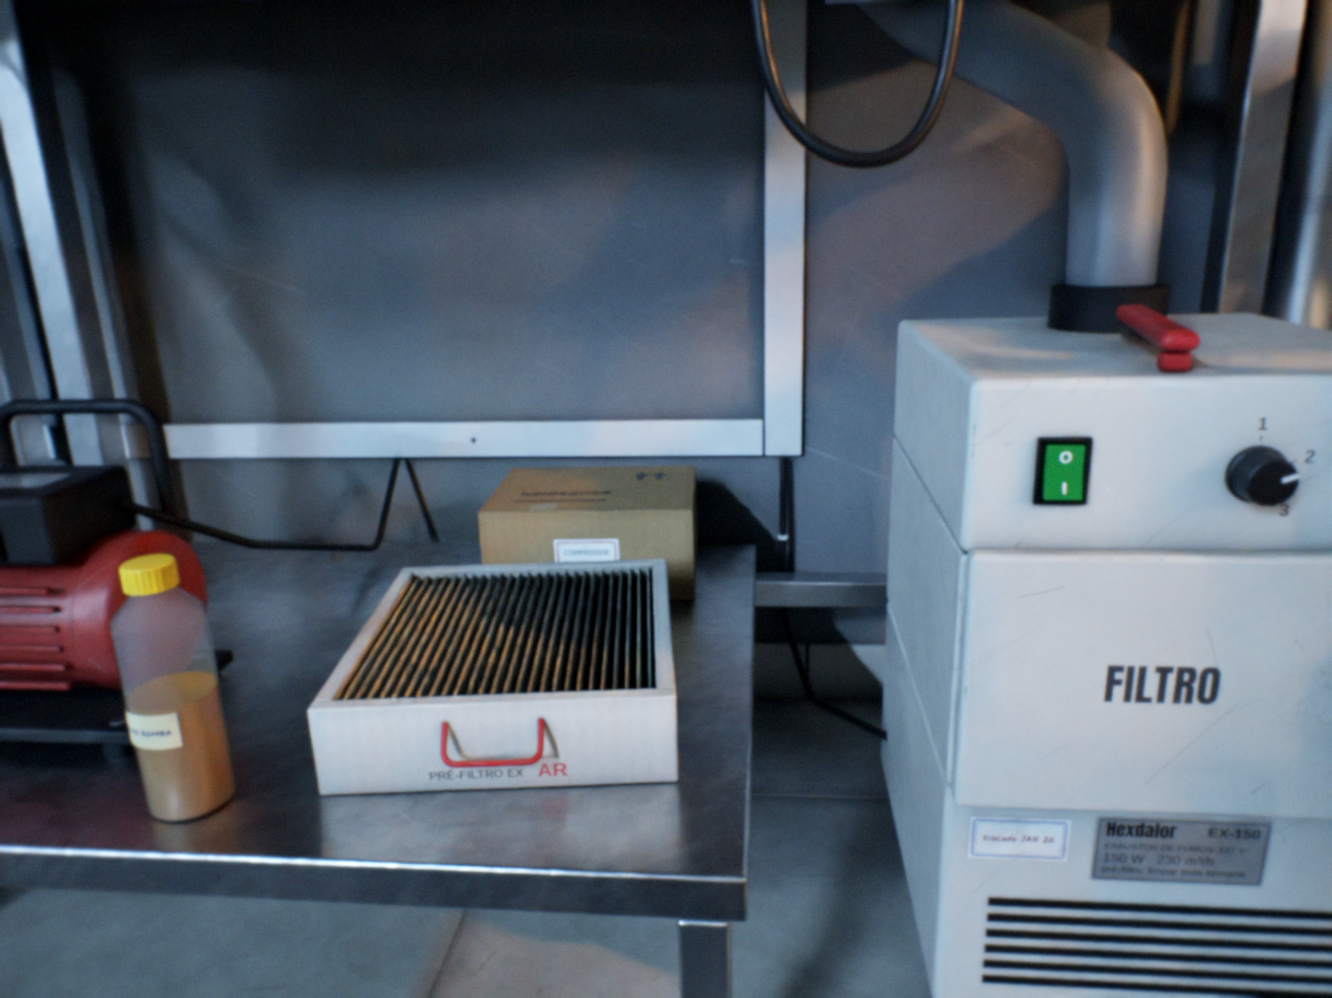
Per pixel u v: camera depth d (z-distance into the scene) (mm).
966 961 618
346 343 1080
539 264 1032
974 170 961
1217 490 515
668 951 755
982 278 990
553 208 1014
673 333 1039
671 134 980
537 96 983
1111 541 529
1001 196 966
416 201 1026
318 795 612
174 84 1017
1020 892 599
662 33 954
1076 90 667
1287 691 527
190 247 1066
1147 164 652
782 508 1058
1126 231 661
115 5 971
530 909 543
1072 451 511
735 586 930
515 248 1030
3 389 1041
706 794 600
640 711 598
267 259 1061
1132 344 619
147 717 566
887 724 862
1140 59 918
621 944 764
